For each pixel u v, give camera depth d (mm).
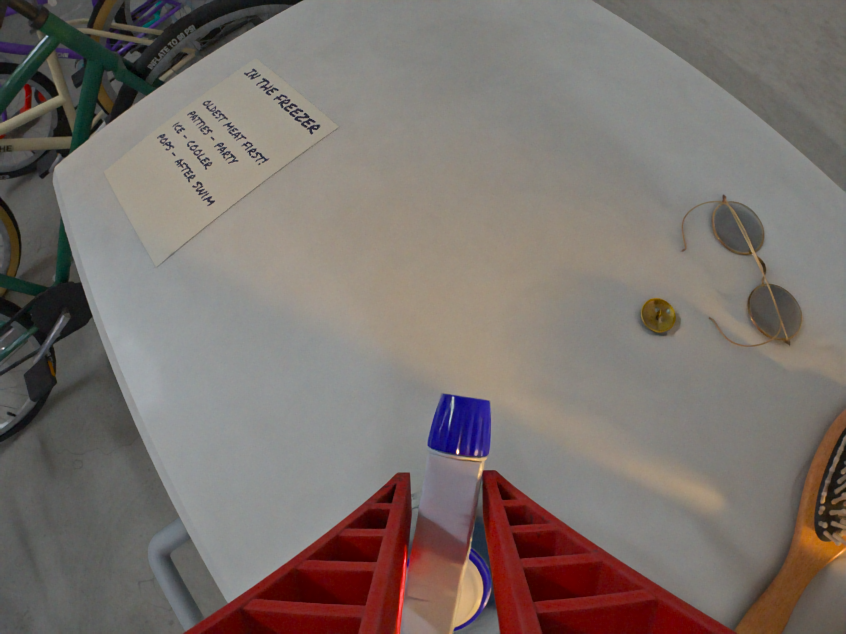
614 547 291
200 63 518
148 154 469
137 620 1073
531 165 405
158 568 332
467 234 387
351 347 363
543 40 464
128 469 1233
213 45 1885
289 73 487
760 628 246
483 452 127
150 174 457
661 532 290
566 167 401
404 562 119
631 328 344
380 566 92
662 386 325
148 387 370
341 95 463
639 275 358
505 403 335
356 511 120
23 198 1715
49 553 1158
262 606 77
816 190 367
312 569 91
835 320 323
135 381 374
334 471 331
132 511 1187
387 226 398
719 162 388
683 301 346
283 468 335
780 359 320
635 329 343
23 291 1016
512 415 331
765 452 298
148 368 376
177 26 837
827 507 263
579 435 321
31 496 1230
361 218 404
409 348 358
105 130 499
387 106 449
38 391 1070
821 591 256
